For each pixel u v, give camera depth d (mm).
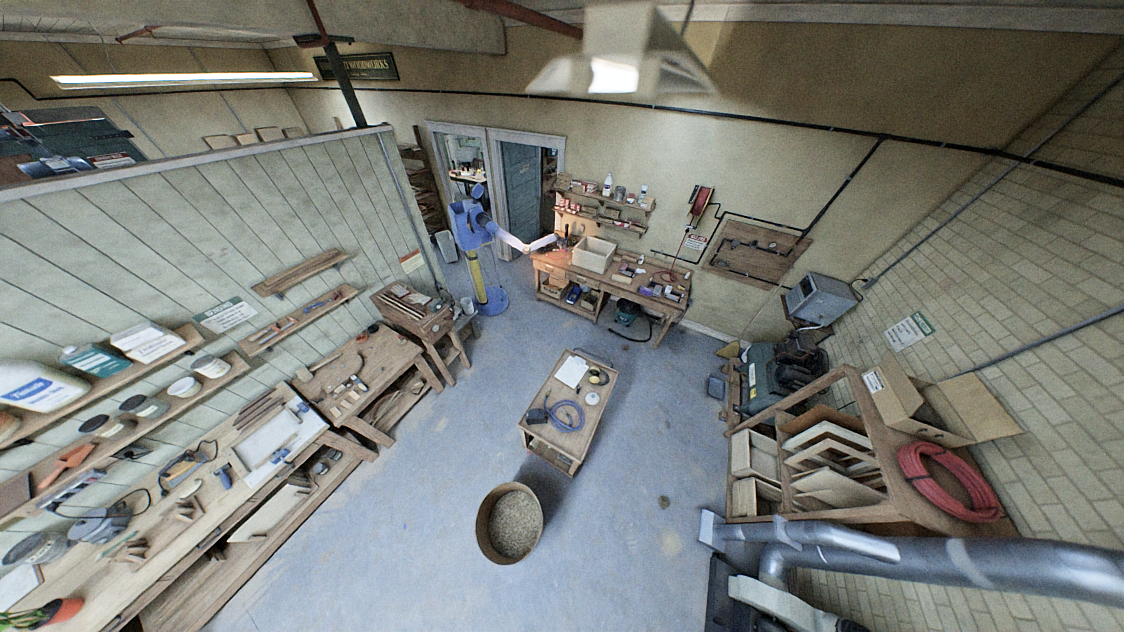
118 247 1064
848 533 1072
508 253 4587
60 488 998
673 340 3460
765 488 1912
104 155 3277
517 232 4503
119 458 1129
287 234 1610
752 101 1899
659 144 2406
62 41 2756
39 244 899
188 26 1056
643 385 2943
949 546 823
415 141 3921
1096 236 977
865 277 2166
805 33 1564
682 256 3024
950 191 1661
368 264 2187
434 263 2870
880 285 1984
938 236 1660
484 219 2615
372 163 1906
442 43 1938
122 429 1134
